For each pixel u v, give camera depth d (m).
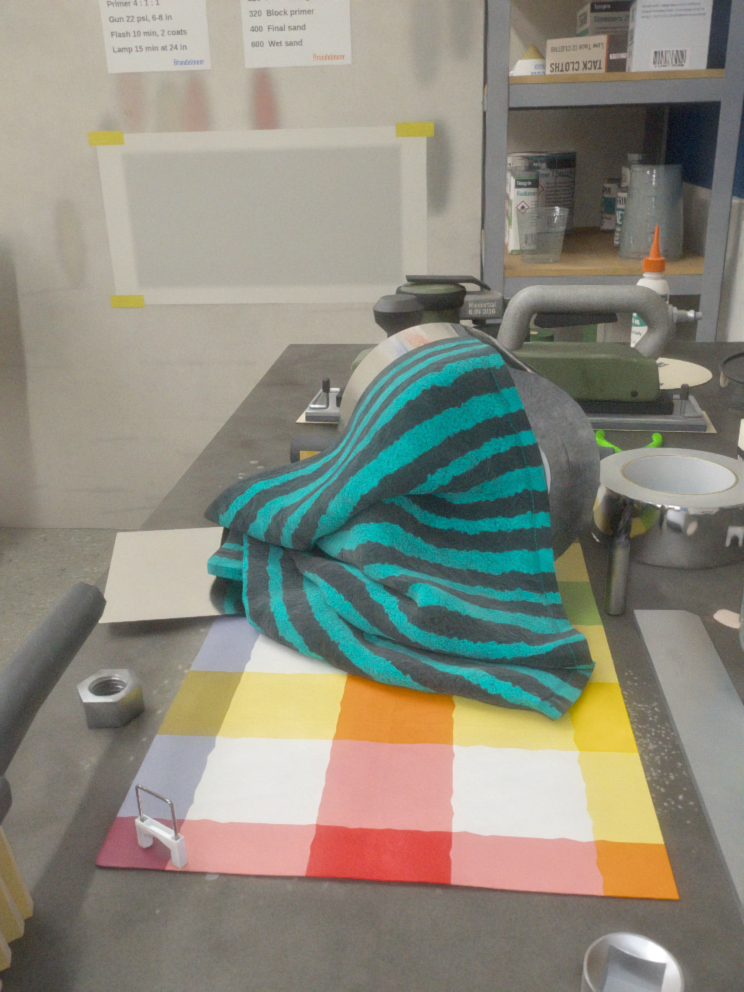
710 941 0.339
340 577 0.526
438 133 2.372
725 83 1.584
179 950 0.342
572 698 0.471
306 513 0.550
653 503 0.609
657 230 1.128
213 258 2.550
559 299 0.873
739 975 0.325
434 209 2.446
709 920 0.348
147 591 0.588
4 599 2.492
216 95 2.388
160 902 0.363
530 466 0.544
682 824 0.395
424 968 0.332
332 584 0.526
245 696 0.490
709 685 0.482
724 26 1.808
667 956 0.284
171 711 0.480
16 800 0.421
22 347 2.706
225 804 0.413
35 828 0.404
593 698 0.480
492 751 0.442
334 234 2.494
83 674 0.517
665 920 0.349
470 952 0.337
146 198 2.504
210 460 0.845
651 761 0.435
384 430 0.531
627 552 0.546
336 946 0.342
